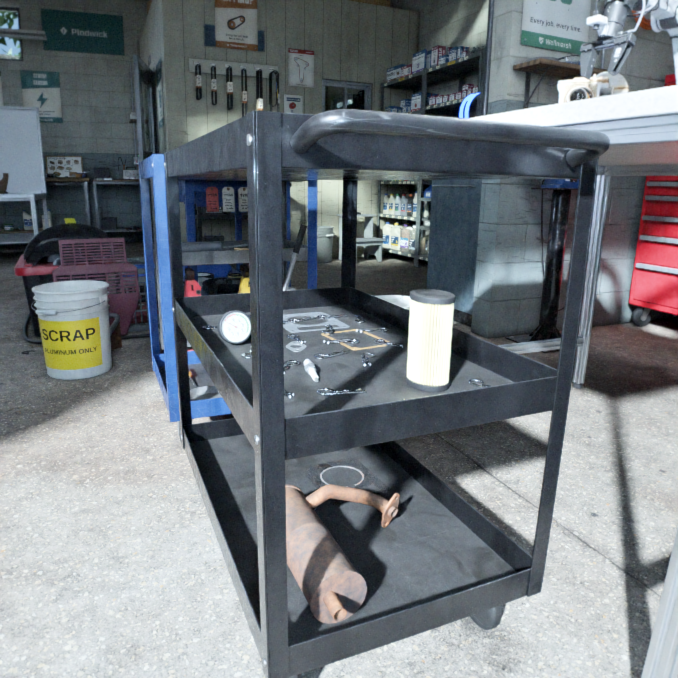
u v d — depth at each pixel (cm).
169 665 91.0
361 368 100.0
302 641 81.4
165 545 122.8
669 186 301.7
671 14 148.5
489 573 96.8
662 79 306.3
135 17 721.9
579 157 70.0
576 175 73.7
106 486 146.5
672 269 302.5
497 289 295.1
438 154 64.7
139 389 217.4
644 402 211.5
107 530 127.5
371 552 102.4
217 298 138.9
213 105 540.0
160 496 142.5
